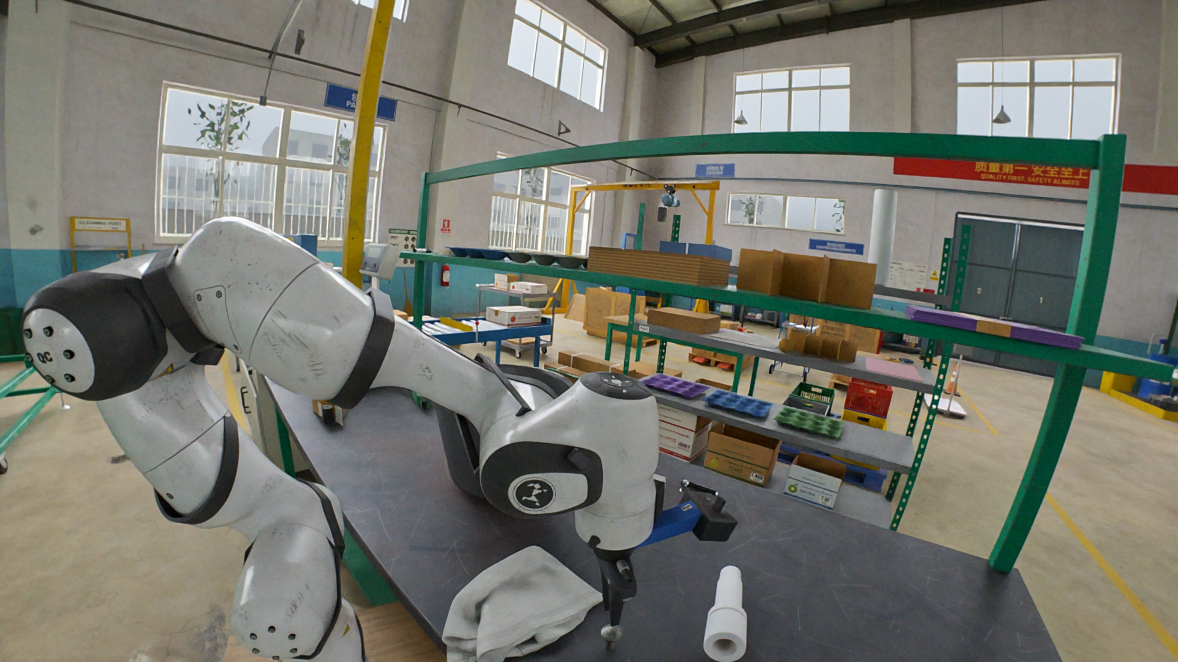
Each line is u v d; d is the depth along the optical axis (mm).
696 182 7106
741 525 792
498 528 735
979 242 7402
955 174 7348
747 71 10366
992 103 6632
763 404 2369
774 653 461
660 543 730
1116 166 424
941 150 622
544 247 9910
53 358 169
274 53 3995
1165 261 4751
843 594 566
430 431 1117
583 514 383
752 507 862
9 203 2438
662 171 12534
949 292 7965
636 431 350
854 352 1875
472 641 452
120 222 3439
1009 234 6933
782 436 1979
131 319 201
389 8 1560
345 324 280
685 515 439
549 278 10028
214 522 296
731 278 11418
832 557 668
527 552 651
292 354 256
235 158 4488
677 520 433
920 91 7563
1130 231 5119
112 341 191
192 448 284
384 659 537
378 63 1606
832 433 1934
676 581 624
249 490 323
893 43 7746
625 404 345
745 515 830
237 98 4289
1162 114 4455
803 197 9984
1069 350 381
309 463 851
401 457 946
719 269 885
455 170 1652
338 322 276
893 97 8004
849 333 6771
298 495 396
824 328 7074
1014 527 551
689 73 11537
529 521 771
